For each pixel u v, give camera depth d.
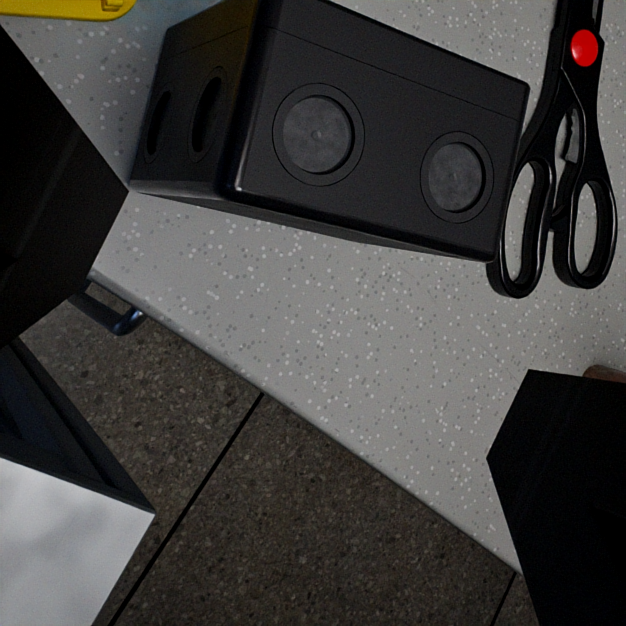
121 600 1.183
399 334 0.358
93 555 0.387
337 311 0.341
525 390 0.080
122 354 1.171
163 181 0.253
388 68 0.235
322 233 0.317
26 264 0.060
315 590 1.343
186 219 0.306
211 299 0.312
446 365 0.372
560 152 0.408
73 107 0.285
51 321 1.122
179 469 1.218
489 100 0.256
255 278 0.321
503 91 0.259
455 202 0.253
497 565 1.544
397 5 0.355
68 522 0.381
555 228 0.394
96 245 0.073
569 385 0.073
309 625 1.338
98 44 0.289
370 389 0.350
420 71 0.242
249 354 0.320
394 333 0.357
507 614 1.557
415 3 0.360
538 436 0.075
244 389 1.268
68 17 0.279
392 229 0.237
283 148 0.218
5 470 0.367
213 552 1.250
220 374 1.247
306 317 0.333
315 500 1.339
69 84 0.284
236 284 0.317
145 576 1.199
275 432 1.298
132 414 1.180
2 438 0.403
